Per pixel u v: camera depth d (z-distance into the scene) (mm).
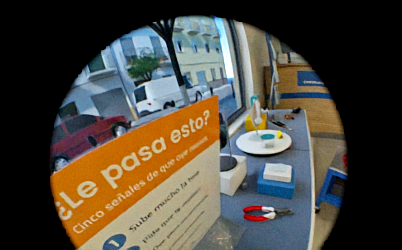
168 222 250
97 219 136
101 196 135
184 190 249
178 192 240
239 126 1194
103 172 129
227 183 519
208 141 252
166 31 1971
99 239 147
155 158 174
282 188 453
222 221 465
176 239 299
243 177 615
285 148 657
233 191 549
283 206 447
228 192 549
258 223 423
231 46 1261
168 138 176
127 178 153
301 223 376
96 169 122
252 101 926
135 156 151
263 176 518
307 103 1596
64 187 102
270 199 487
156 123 157
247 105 1560
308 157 620
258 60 1529
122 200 157
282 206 448
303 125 924
